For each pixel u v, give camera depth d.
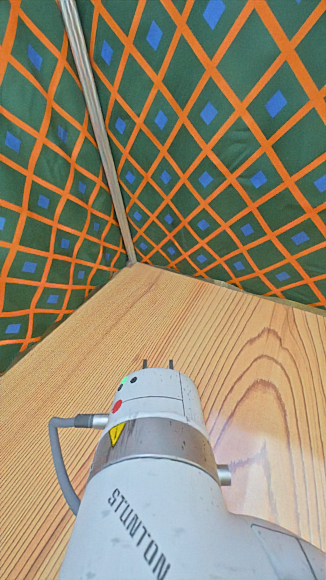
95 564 0.064
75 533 0.078
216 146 0.334
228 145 0.328
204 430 0.117
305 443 0.270
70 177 0.403
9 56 0.280
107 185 0.496
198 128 0.329
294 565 0.068
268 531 0.081
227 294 0.499
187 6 0.252
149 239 0.569
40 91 0.320
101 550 0.066
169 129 0.359
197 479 0.088
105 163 0.450
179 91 0.314
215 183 0.375
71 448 0.295
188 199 0.422
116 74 0.343
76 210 0.440
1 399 0.362
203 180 0.379
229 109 0.297
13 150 0.319
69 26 0.315
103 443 0.108
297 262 0.393
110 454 0.098
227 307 0.467
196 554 0.066
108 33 0.312
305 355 0.361
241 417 0.300
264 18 0.231
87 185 0.451
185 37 0.271
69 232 0.453
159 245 0.570
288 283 0.435
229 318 0.442
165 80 0.317
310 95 0.245
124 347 0.416
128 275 0.608
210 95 0.294
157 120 0.361
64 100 0.356
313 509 0.226
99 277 0.569
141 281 0.578
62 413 0.333
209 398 0.325
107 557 0.064
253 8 0.230
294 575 0.066
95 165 0.442
